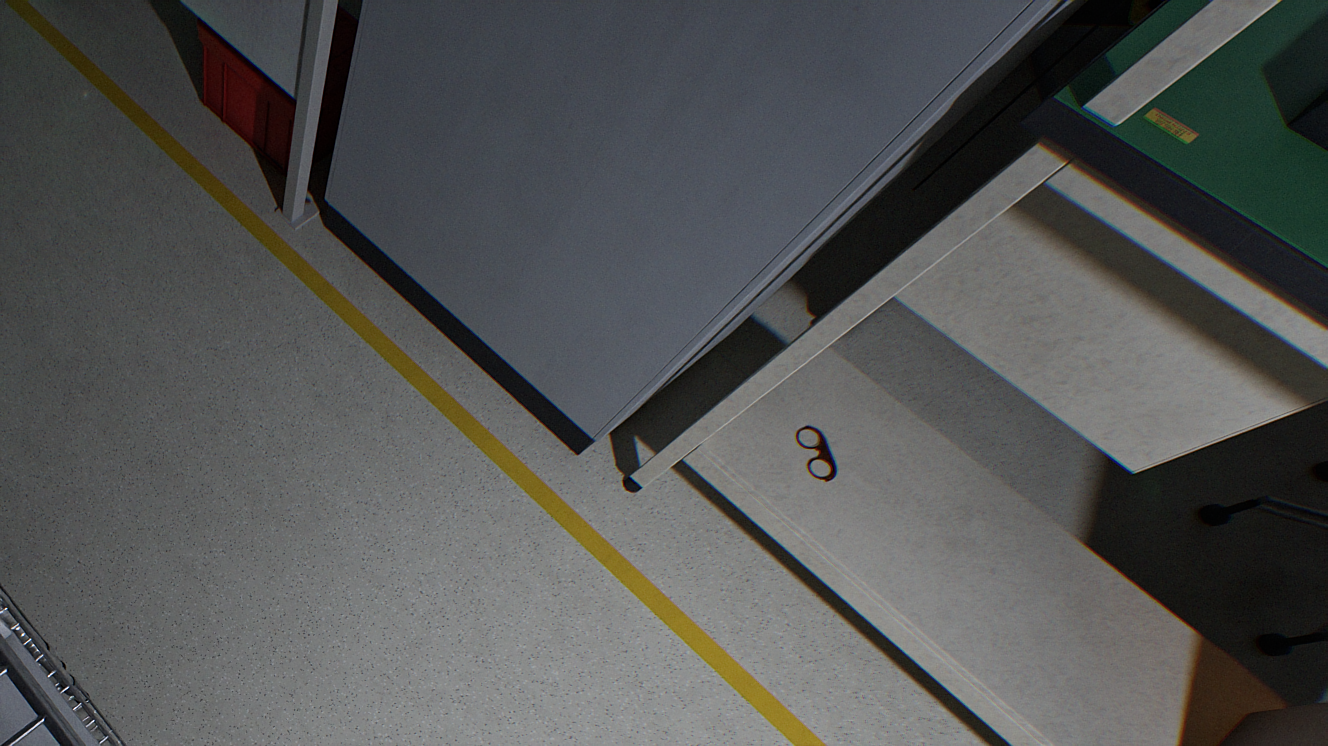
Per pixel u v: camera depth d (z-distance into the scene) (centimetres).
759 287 96.8
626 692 126.9
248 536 137.9
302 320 150.5
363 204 141.6
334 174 142.8
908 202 151.8
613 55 90.5
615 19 87.9
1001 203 73.2
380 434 142.6
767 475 116.1
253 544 137.5
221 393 146.6
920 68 70.1
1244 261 61.9
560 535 135.3
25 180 163.7
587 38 91.7
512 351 134.7
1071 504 132.6
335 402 144.9
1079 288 83.5
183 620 134.0
